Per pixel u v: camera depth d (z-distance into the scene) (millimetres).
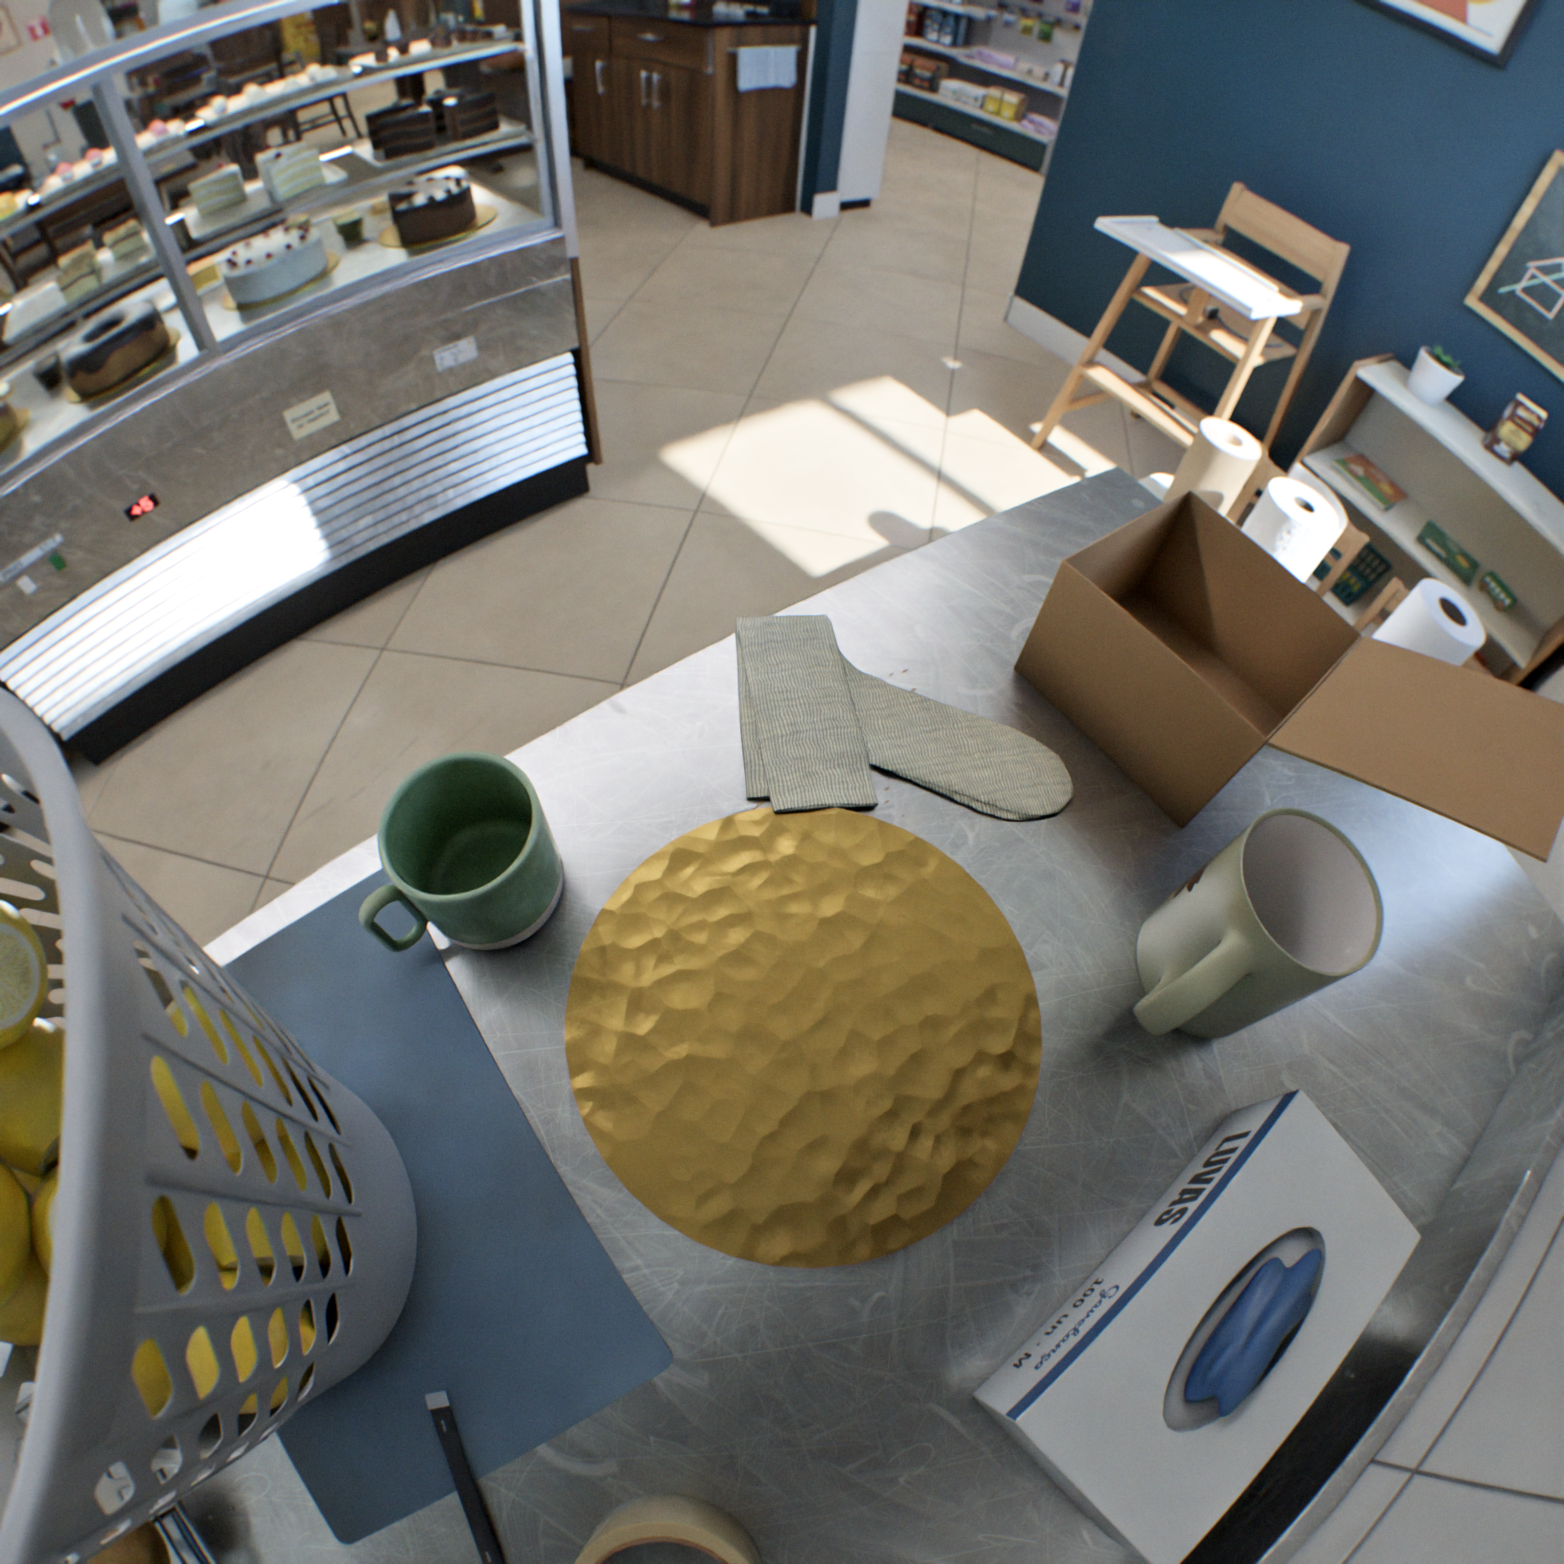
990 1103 420
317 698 1570
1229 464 1079
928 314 2456
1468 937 500
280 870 1399
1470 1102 445
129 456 1012
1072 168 1856
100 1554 226
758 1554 314
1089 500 657
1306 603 488
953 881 474
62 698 1248
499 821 465
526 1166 393
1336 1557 250
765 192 2686
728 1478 338
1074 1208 407
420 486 1522
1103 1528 317
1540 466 1343
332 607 1646
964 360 2319
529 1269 371
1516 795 327
